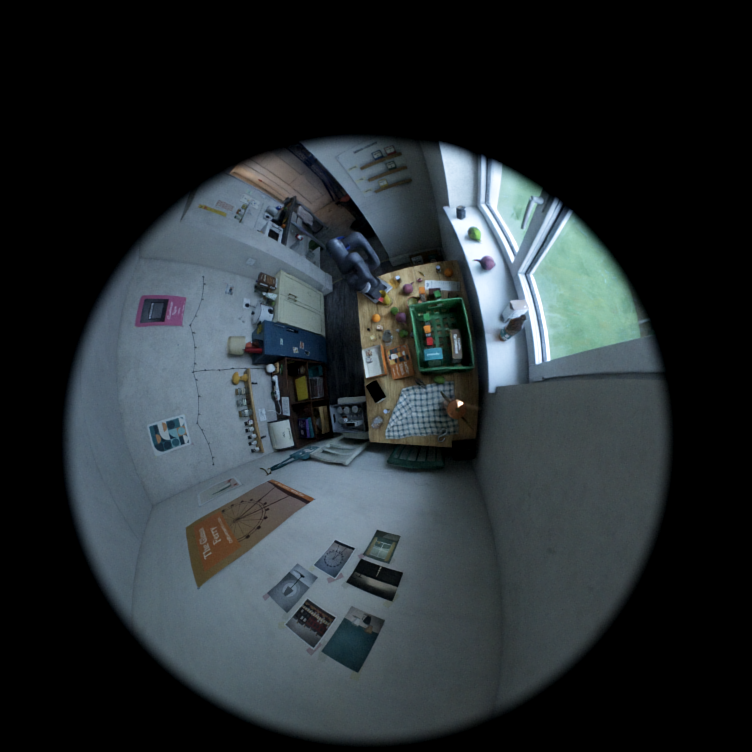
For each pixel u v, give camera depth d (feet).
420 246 2.571
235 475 3.466
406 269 2.087
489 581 0.817
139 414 1.183
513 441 1.225
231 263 1.803
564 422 0.473
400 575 1.135
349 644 0.530
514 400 1.181
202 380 2.775
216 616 0.430
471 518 1.682
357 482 3.020
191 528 1.343
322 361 6.035
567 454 0.442
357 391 6.311
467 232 0.790
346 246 1.216
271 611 0.704
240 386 3.991
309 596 0.933
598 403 0.205
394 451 3.701
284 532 1.736
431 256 2.641
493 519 1.435
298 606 0.815
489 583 0.798
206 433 3.113
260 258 2.195
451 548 1.332
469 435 2.733
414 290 2.243
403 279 2.223
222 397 3.476
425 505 2.143
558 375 0.729
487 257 0.828
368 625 0.691
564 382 0.432
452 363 2.486
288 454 5.034
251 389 3.981
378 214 1.422
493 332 1.435
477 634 0.418
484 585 0.802
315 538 1.676
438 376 2.596
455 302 1.733
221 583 0.784
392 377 3.071
